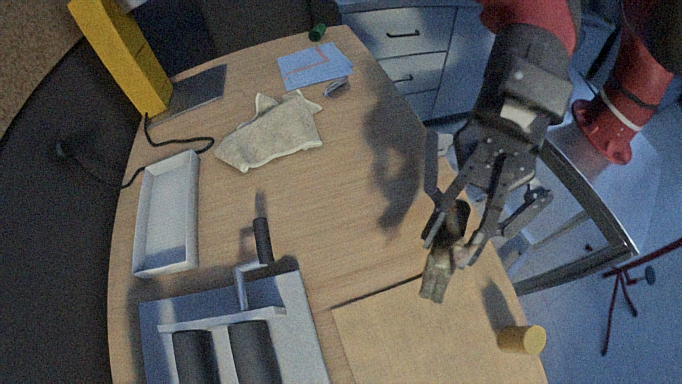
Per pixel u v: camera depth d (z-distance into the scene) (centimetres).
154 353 21.5
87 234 27.4
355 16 80.3
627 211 28.2
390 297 26.3
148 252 30.6
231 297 25.6
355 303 26.3
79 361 16.6
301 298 25.4
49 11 16.4
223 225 32.7
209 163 38.8
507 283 25.8
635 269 89.5
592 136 36.6
